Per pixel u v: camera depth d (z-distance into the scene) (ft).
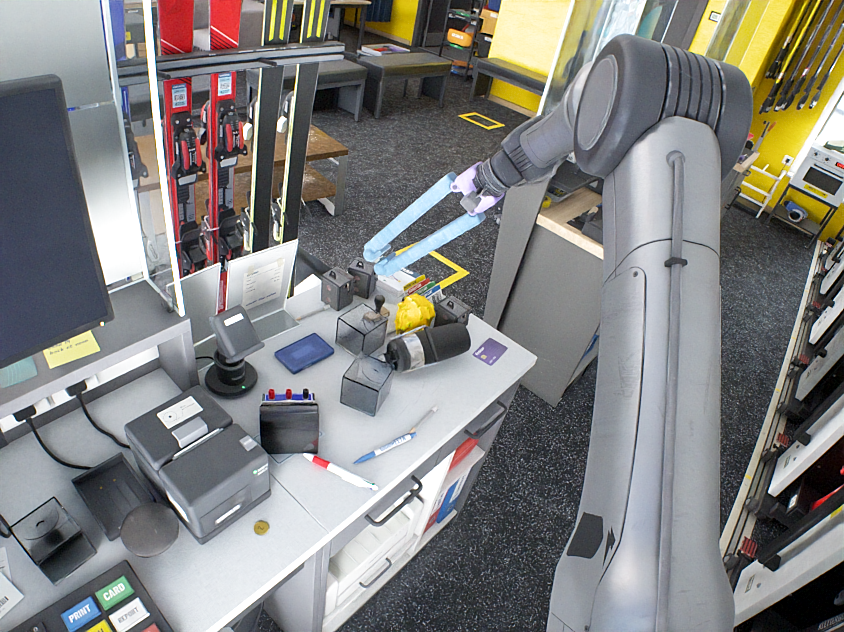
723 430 7.661
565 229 6.096
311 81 5.036
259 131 4.986
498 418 3.843
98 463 2.651
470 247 10.418
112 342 2.425
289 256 3.452
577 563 1.067
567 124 1.813
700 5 13.240
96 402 2.947
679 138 1.157
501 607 5.085
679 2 13.855
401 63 14.803
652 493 0.983
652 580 0.908
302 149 5.578
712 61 1.234
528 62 17.529
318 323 3.857
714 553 0.957
